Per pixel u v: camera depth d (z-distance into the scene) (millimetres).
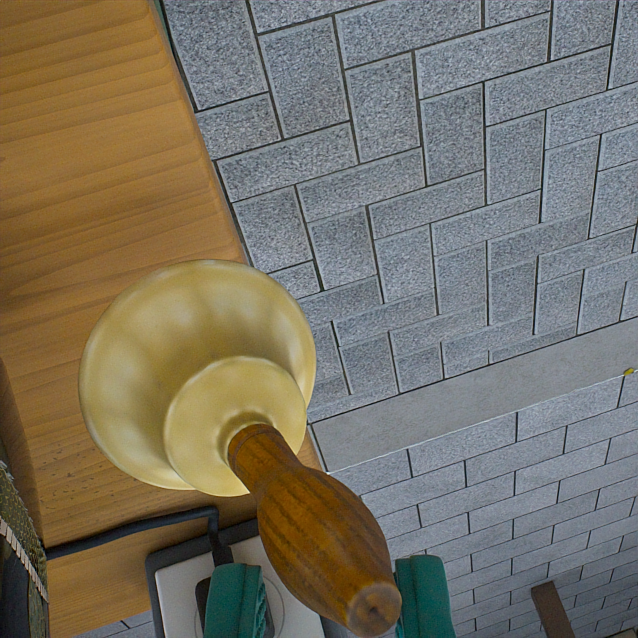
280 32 1390
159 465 332
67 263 375
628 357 2566
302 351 354
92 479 508
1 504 279
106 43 304
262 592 230
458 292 2063
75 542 553
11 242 357
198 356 306
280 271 1823
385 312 2035
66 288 386
